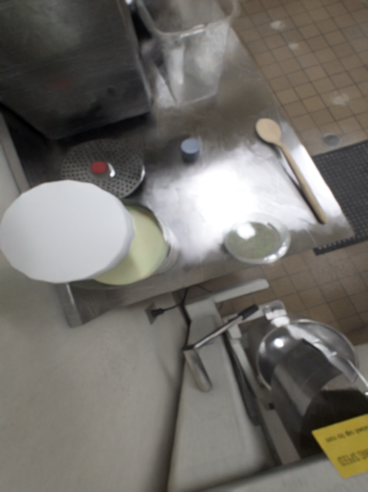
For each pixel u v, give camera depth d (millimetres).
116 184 382
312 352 419
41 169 376
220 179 416
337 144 1362
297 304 1243
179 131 433
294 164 392
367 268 1257
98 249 149
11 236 153
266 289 1259
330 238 395
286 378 411
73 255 149
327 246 1271
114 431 292
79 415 251
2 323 214
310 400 334
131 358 426
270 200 408
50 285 304
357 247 1275
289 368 423
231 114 434
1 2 212
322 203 404
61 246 150
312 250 1281
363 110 1389
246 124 430
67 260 149
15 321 229
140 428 350
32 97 315
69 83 311
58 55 272
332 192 1324
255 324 736
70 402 247
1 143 345
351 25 1475
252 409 376
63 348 274
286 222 401
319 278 1258
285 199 407
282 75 1441
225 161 421
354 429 260
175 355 711
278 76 1441
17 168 324
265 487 227
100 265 148
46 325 265
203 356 616
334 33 1471
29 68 276
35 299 267
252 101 436
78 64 289
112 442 280
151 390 444
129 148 390
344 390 325
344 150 1357
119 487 258
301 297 1247
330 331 662
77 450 229
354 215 1290
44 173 380
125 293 393
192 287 1274
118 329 430
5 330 214
